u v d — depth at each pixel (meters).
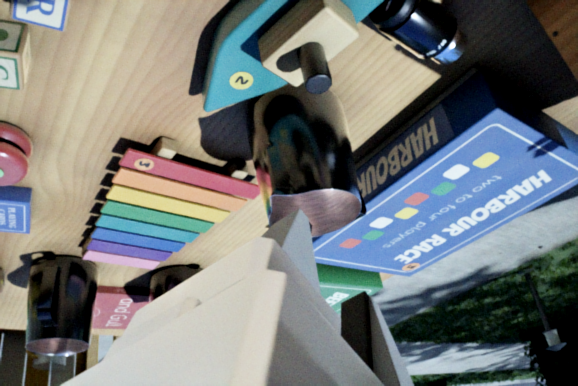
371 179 0.488
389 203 0.493
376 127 0.470
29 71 0.346
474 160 0.446
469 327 4.672
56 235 0.552
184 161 0.470
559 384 5.069
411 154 0.449
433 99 0.447
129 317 0.790
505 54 0.408
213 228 0.595
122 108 0.395
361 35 0.368
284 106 0.381
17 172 0.387
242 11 0.313
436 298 3.606
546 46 0.406
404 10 0.306
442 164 0.443
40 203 0.492
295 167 0.355
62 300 0.563
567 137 0.479
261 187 0.380
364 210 0.434
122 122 0.409
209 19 0.334
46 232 0.543
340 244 0.561
